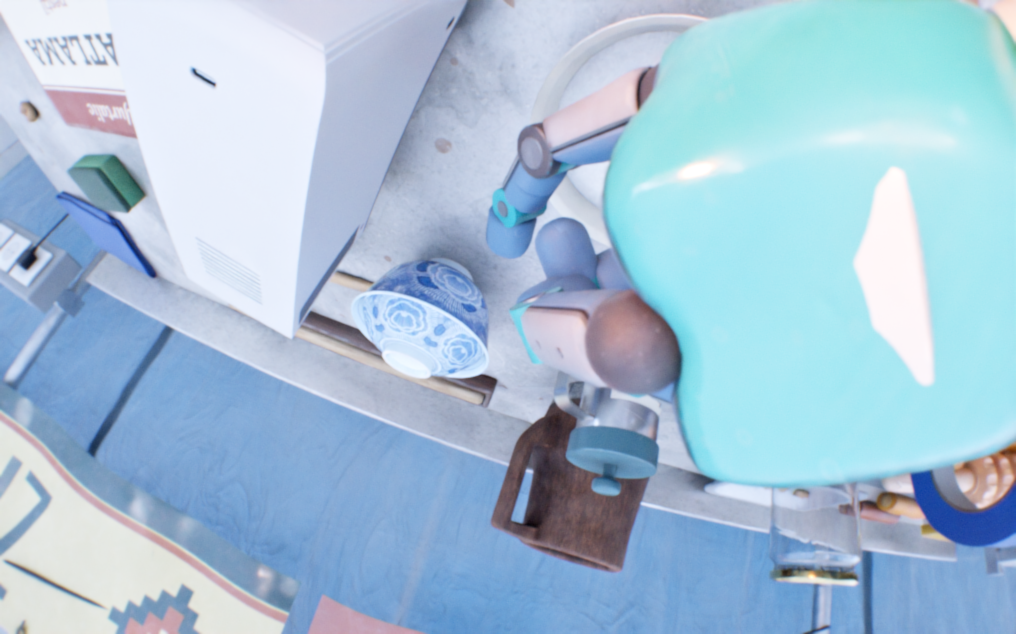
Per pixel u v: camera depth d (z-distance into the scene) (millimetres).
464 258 299
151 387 710
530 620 647
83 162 298
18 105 261
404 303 250
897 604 756
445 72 179
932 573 802
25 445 484
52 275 521
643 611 697
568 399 274
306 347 556
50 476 480
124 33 61
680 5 127
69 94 180
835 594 756
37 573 388
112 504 494
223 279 161
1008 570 834
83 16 127
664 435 480
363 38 75
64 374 657
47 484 471
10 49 192
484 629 638
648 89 65
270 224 113
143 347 752
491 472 781
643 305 52
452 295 259
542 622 644
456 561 683
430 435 530
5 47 190
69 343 698
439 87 187
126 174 317
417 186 250
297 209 103
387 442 795
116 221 427
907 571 808
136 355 738
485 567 695
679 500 545
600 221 204
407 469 768
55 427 528
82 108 190
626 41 131
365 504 720
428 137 215
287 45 64
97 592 415
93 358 699
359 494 725
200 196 110
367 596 626
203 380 760
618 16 138
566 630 636
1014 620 728
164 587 460
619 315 52
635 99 68
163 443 666
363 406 531
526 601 669
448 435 535
